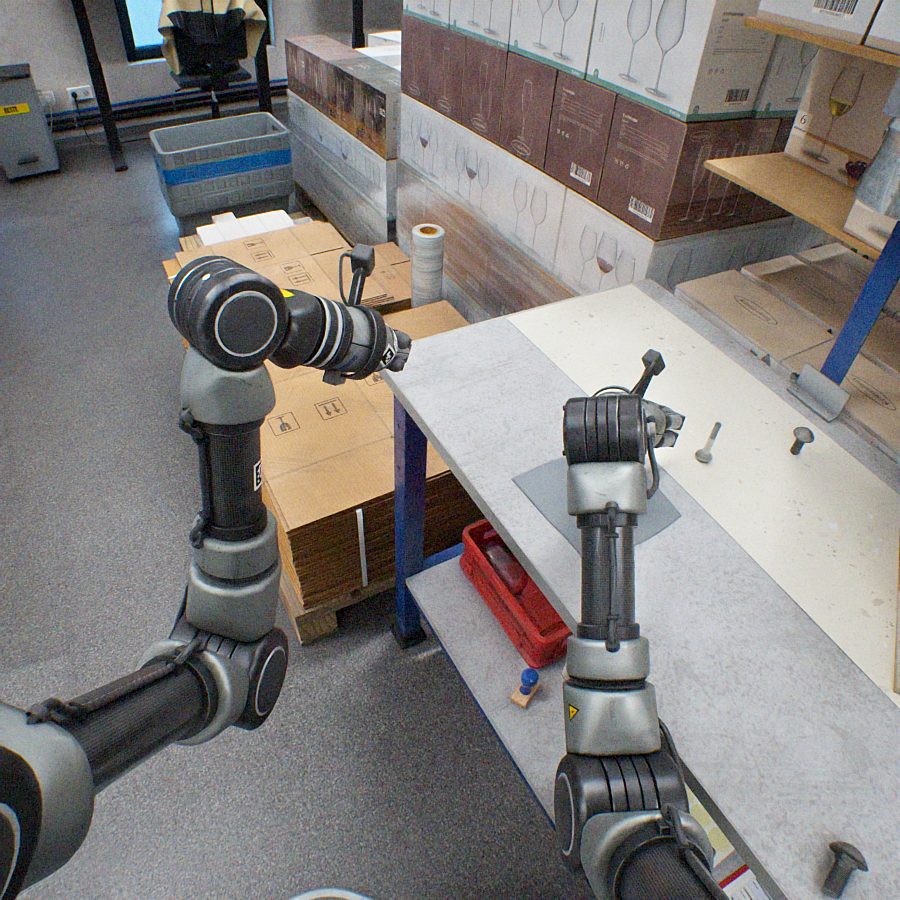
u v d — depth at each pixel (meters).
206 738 0.490
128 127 4.174
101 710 0.369
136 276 2.758
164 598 1.595
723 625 0.669
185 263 1.876
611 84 1.176
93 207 3.304
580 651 0.545
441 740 1.375
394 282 2.070
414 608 1.453
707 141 1.104
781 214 1.376
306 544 1.292
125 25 3.859
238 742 1.341
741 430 0.904
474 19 1.482
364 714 1.410
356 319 0.533
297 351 0.478
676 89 1.046
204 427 0.479
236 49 3.575
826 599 0.694
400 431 1.059
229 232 2.617
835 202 0.947
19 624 1.500
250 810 1.236
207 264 0.448
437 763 1.336
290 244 1.978
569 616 0.680
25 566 1.628
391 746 1.359
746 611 0.682
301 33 4.346
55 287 2.679
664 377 0.985
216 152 2.614
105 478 1.880
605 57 1.163
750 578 0.715
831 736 0.576
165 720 0.419
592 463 0.583
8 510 1.763
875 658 0.638
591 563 0.567
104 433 2.021
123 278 2.743
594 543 0.568
